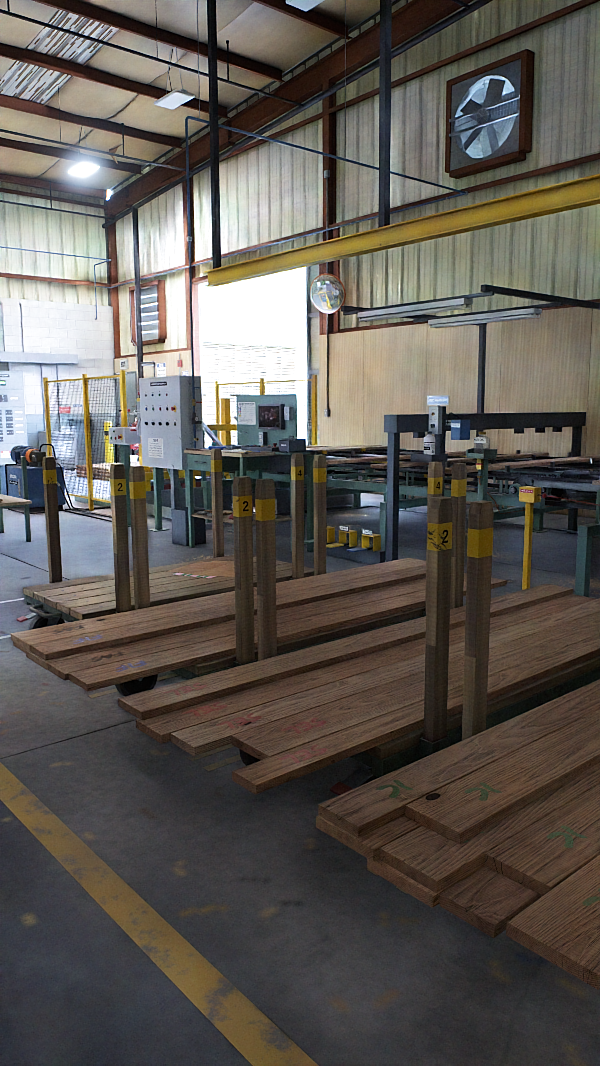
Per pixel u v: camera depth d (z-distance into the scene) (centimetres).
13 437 1586.4
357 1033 160.6
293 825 242.3
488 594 212.5
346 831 166.7
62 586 425.5
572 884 147.2
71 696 353.2
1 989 173.4
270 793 262.8
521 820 170.5
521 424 705.5
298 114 1232.4
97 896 207.0
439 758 195.2
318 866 220.4
